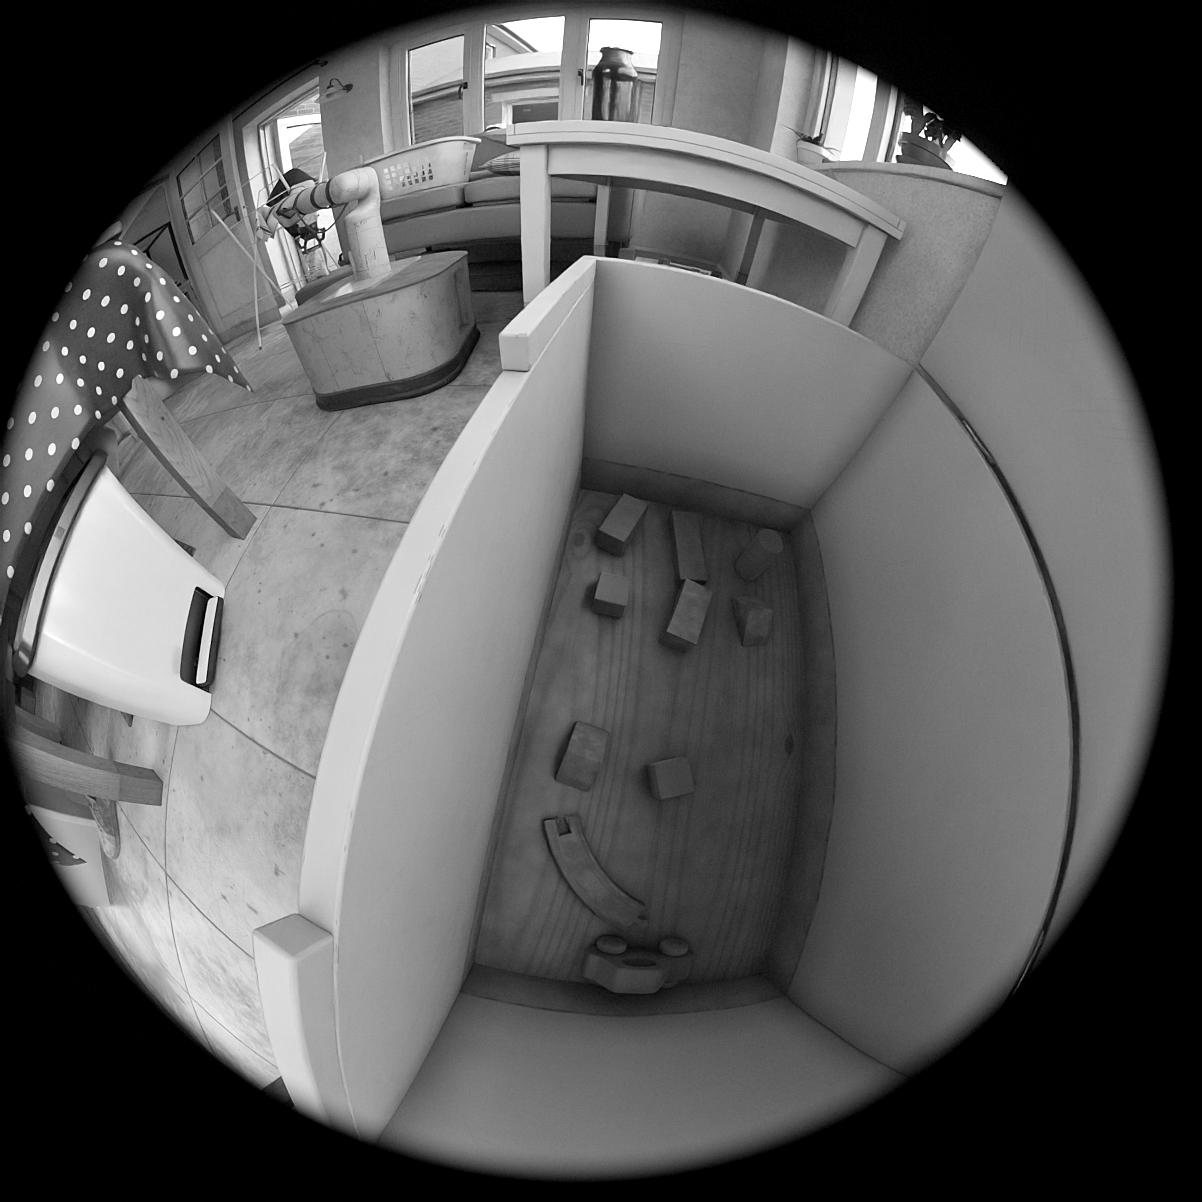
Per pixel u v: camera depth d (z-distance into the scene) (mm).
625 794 353
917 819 162
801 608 464
